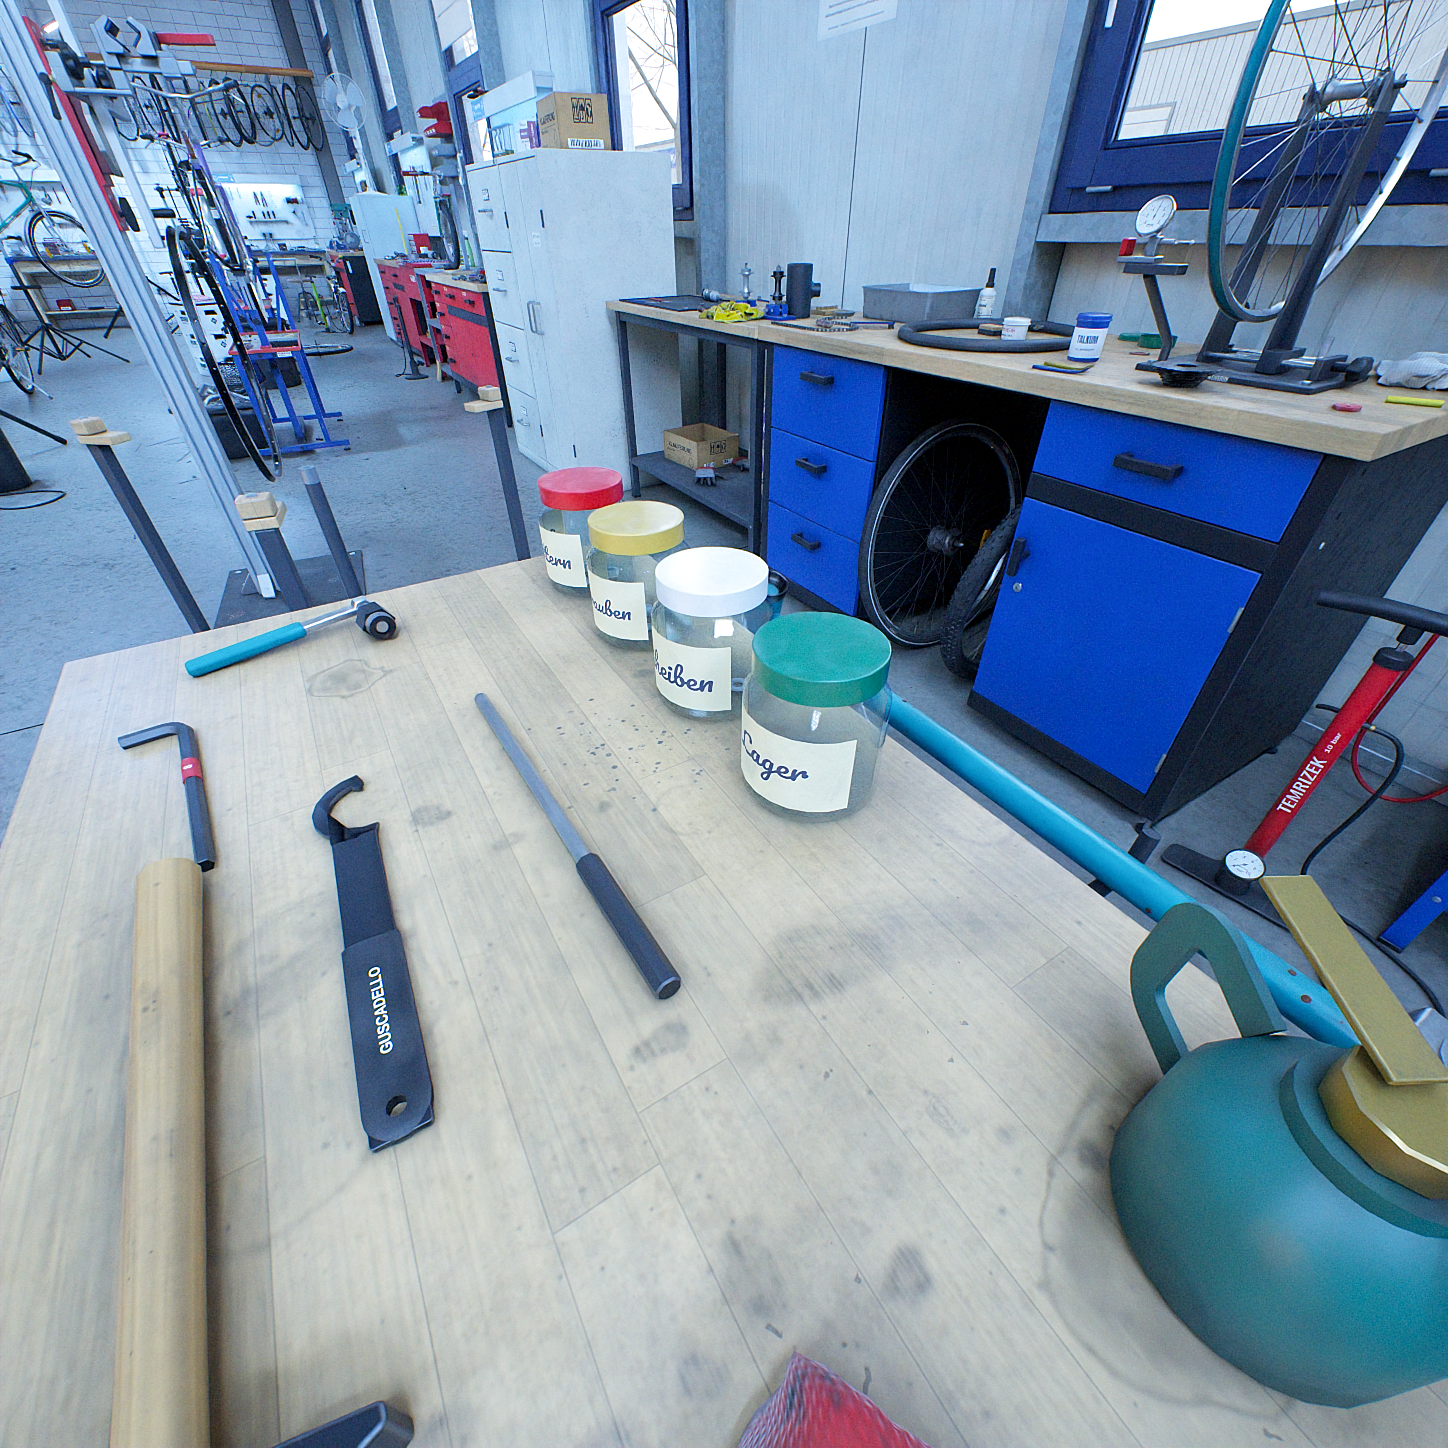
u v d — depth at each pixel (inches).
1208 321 67.48
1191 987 11.76
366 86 313.80
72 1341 8.17
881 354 65.22
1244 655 47.30
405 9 235.63
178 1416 7.07
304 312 410.27
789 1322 8.24
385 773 16.59
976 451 77.45
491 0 176.87
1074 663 59.03
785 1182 9.43
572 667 20.49
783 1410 6.60
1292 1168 7.00
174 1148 9.10
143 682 20.04
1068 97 67.10
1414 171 50.17
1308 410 41.53
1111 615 54.67
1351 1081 6.78
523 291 125.95
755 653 13.62
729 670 16.97
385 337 335.36
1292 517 42.51
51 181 343.37
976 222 84.64
